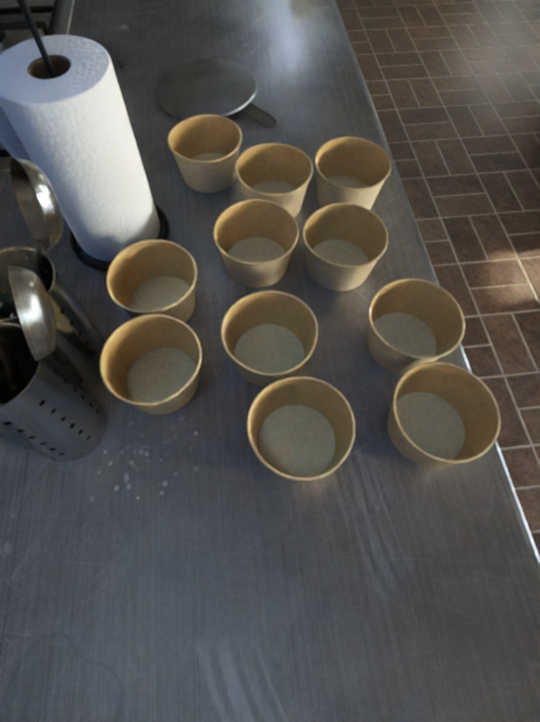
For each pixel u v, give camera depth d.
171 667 0.407
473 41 2.583
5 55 0.446
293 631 0.421
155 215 0.622
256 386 0.540
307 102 0.807
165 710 0.392
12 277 0.282
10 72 0.432
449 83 2.386
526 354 1.607
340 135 0.764
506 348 1.618
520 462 1.421
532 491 1.379
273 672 0.406
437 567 0.448
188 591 0.436
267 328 0.572
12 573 0.442
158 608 0.429
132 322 0.505
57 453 0.461
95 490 0.481
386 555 0.453
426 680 0.404
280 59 0.871
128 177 0.524
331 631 0.421
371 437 0.511
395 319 0.580
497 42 2.580
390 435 0.506
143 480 0.486
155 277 0.609
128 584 0.438
